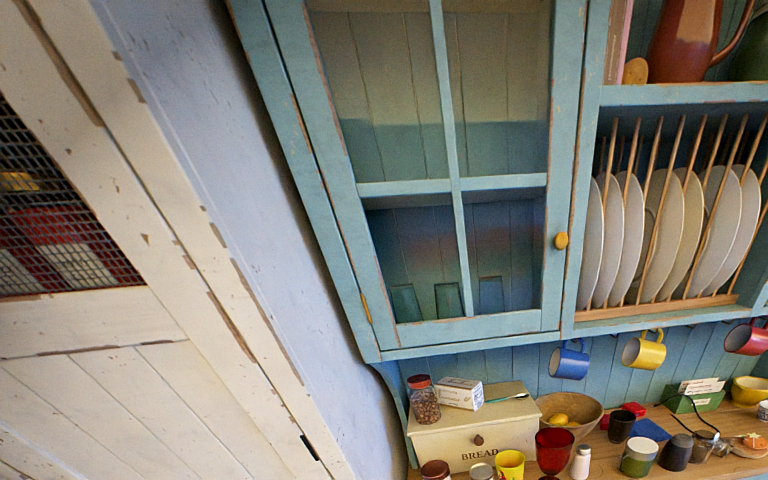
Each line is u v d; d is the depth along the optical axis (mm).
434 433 742
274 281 360
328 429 439
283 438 434
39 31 198
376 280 506
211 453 434
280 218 402
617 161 602
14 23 194
